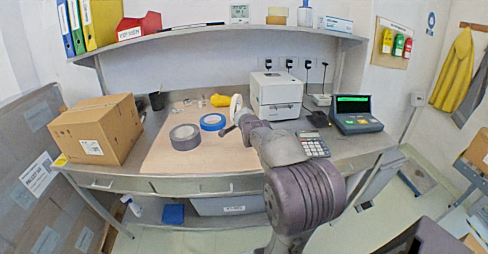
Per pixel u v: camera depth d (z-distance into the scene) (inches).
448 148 36.60
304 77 39.59
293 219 5.31
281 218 5.61
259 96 26.44
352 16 30.46
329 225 38.63
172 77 36.56
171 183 20.63
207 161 20.70
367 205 40.12
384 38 25.25
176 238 37.11
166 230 38.96
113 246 30.59
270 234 38.88
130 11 27.22
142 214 35.41
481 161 15.50
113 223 28.35
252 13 31.15
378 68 30.82
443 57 35.95
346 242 32.58
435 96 41.13
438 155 41.57
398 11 23.39
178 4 28.46
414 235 3.32
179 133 24.68
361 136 23.78
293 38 34.51
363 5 25.76
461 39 23.56
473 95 22.86
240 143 23.91
